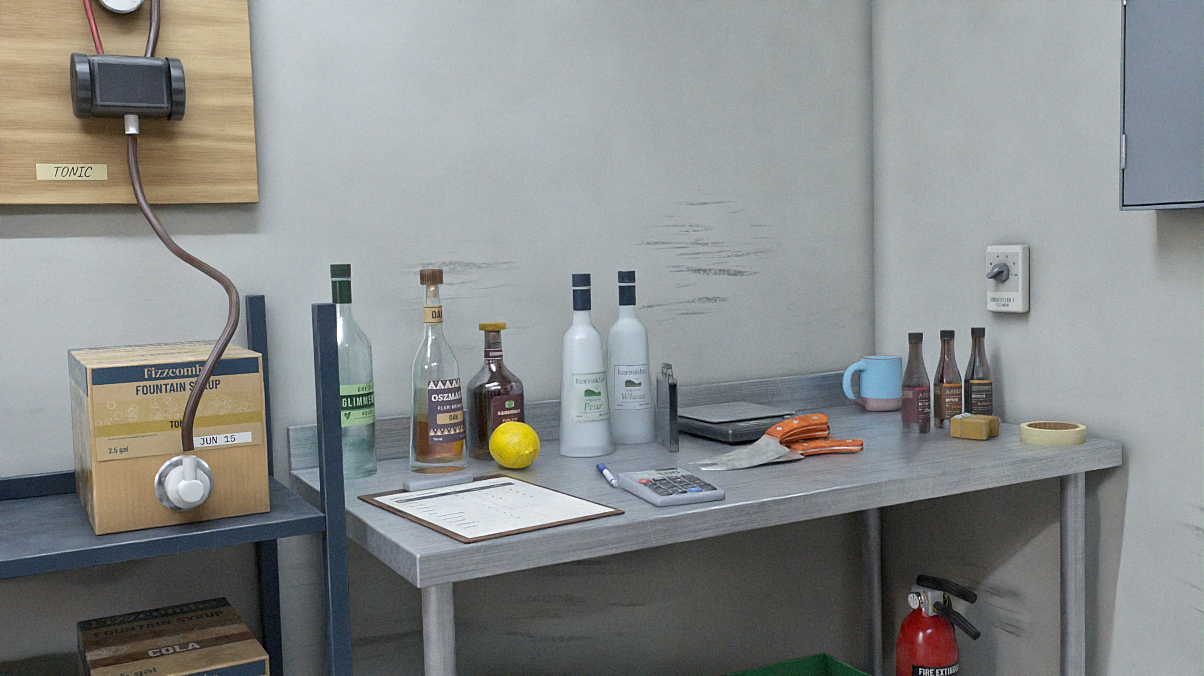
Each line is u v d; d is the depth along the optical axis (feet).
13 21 5.169
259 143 5.797
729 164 7.174
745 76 7.196
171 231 5.619
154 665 4.651
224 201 5.642
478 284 6.407
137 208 5.540
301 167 5.903
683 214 7.031
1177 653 5.974
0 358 5.296
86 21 5.309
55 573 5.456
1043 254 6.553
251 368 4.626
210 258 5.713
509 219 6.476
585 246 6.718
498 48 6.389
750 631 7.448
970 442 6.182
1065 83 6.355
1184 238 5.792
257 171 5.799
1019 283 6.613
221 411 4.580
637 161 6.855
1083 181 6.291
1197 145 5.354
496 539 4.416
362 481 5.600
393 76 6.110
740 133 7.201
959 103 7.035
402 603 6.294
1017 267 6.612
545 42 6.525
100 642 4.950
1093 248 6.260
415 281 6.230
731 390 7.210
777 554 7.521
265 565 5.811
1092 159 6.232
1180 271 5.822
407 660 6.326
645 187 6.891
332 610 4.668
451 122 6.280
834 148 7.567
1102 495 6.309
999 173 6.796
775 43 7.292
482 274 6.415
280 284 5.884
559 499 5.009
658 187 6.935
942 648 6.509
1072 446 5.990
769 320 7.388
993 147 6.823
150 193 5.479
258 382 4.643
